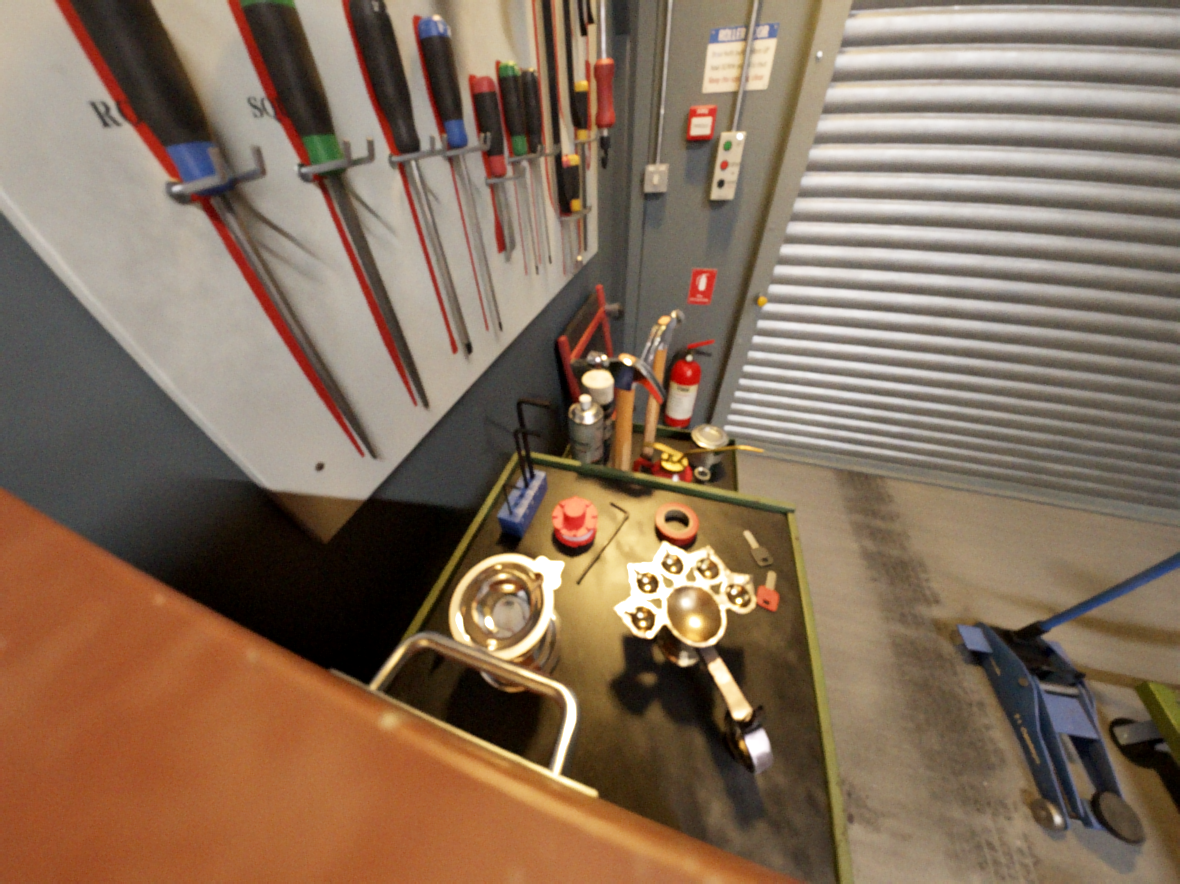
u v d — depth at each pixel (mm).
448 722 333
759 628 379
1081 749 849
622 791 288
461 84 384
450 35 354
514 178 450
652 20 1004
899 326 1280
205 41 180
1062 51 751
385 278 335
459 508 596
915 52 847
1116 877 687
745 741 265
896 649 1127
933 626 1169
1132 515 1387
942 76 860
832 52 888
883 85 910
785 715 319
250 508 277
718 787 285
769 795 279
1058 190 908
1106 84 759
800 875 243
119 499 201
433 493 518
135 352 184
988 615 1175
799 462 1797
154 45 145
